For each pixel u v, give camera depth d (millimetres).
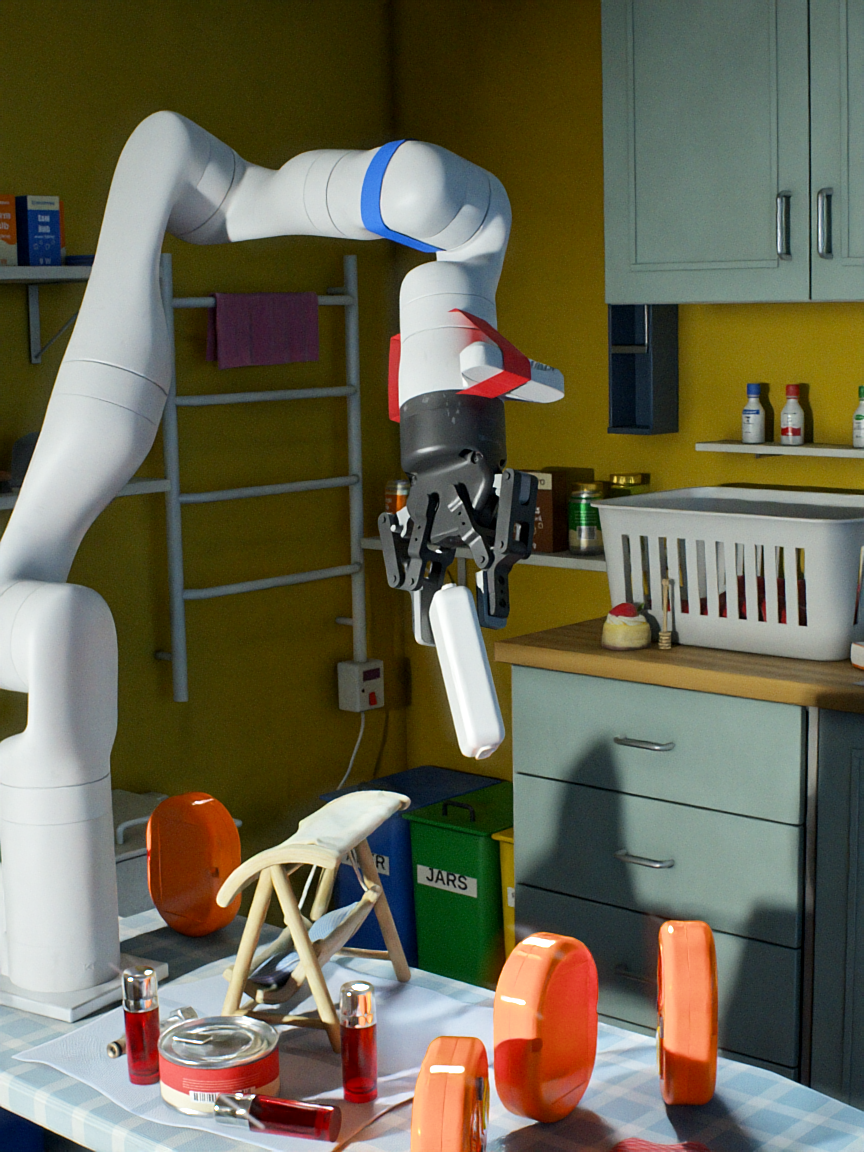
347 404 3672
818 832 2607
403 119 3762
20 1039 1391
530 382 1263
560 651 2860
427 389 1276
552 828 2941
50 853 1439
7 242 2841
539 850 2966
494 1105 1261
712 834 2732
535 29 3507
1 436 3128
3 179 3084
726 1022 2755
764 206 2857
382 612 3882
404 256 3807
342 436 3749
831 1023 2629
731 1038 2753
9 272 2804
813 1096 1260
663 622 2852
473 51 3616
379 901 1491
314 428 3688
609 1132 1214
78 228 3211
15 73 3081
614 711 2829
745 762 2677
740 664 2715
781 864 2656
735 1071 1307
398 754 3957
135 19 3262
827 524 2662
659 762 2783
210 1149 1199
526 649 2905
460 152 3671
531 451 3644
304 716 3734
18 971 1467
